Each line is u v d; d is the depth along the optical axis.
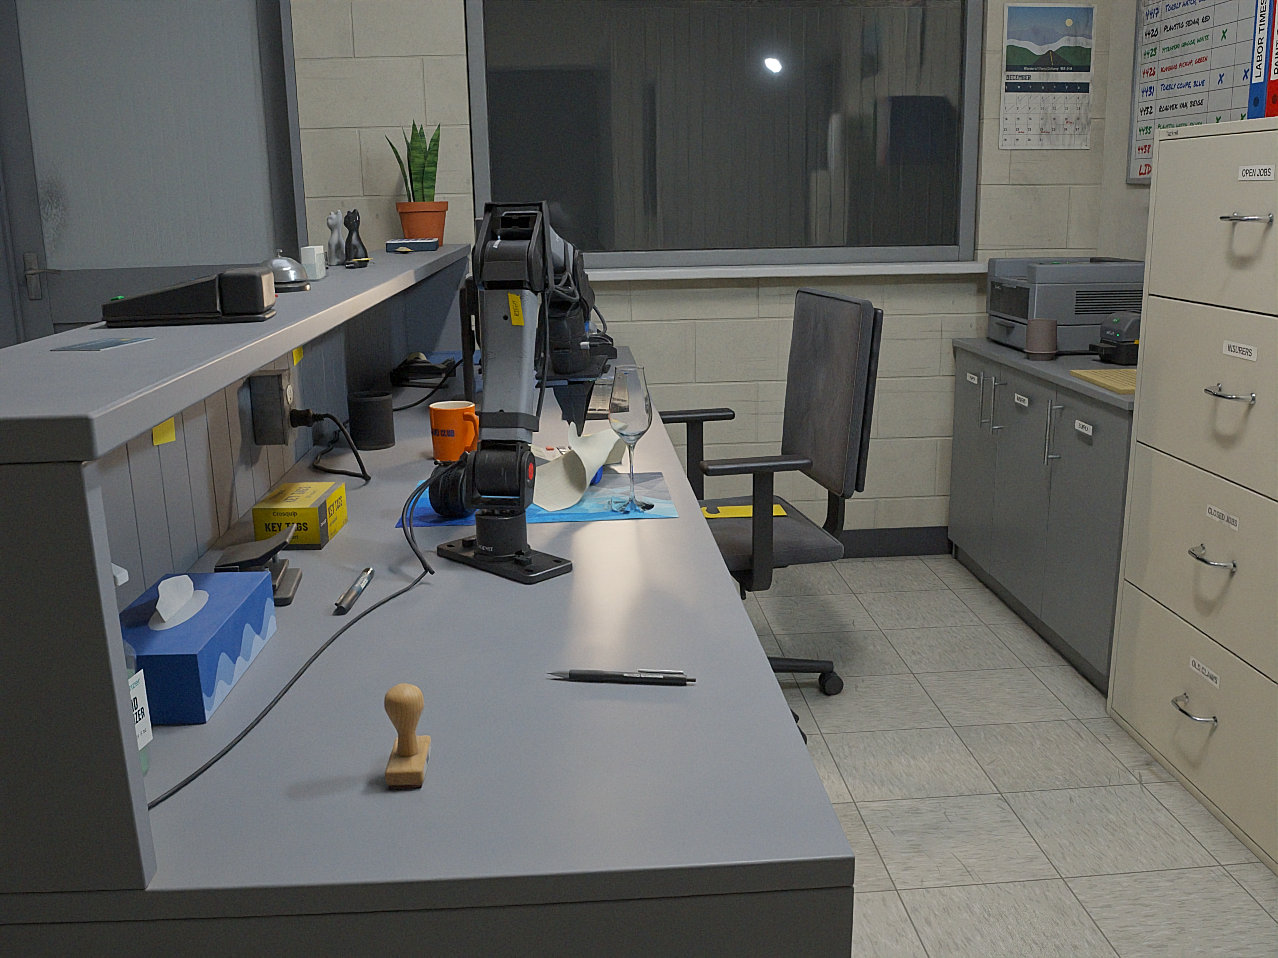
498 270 1.415
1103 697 2.707
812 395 2.606
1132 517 2.472
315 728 0.992
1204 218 2.137
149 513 1.315
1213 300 2.120
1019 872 2.011
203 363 0.894
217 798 0.874
